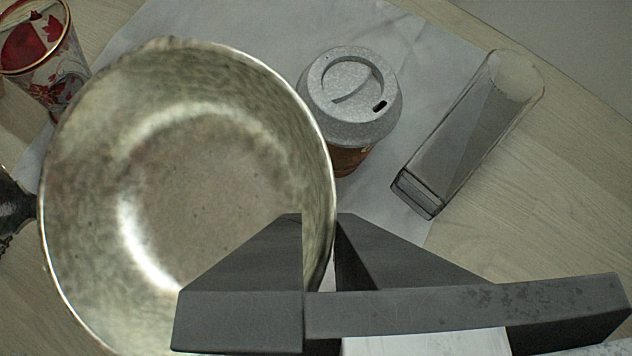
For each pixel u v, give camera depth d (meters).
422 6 0.495
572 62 0.455
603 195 0.425
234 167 0.200
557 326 0.060
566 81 0.473
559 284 0.062
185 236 0.201
